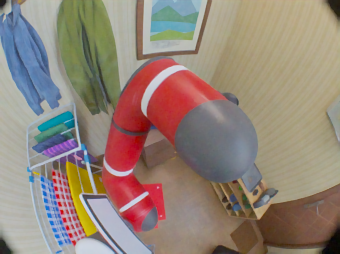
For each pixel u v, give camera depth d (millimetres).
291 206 481
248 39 599
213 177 114
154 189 1215
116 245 130
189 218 1059
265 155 794
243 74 793
